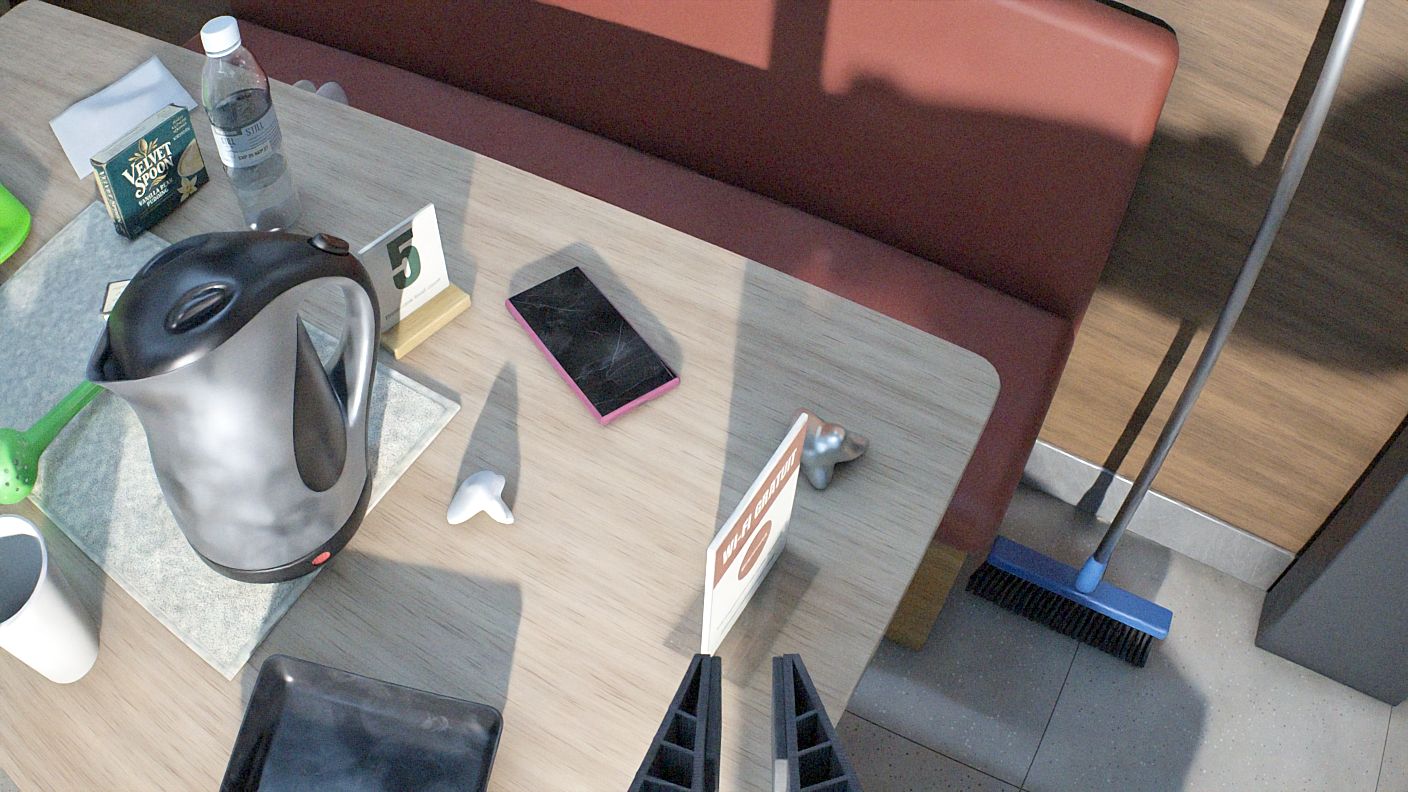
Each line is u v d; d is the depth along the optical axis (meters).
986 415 0.778
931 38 1.098
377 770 0.578
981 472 1.096
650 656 0.643
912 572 0.688
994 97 1.109
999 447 1.119
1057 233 1.190
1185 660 1.419
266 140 0.814
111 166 0.817
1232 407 1.309
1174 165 1.122
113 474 0.705
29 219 0.875
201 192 0.926
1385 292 1.055
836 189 1.325
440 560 0.681
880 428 0.767
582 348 0.795
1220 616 1.467
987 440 1.125
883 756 1.331
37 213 0.909
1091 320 1.349
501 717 0.583
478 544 0.691
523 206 0.915
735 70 1.271
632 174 1.397
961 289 1.276
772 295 0.852
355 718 0.599
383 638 0.641
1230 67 0.997
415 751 0.589
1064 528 1.576
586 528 0.704
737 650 0.648
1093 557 1.360
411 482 0.721
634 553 0.692
